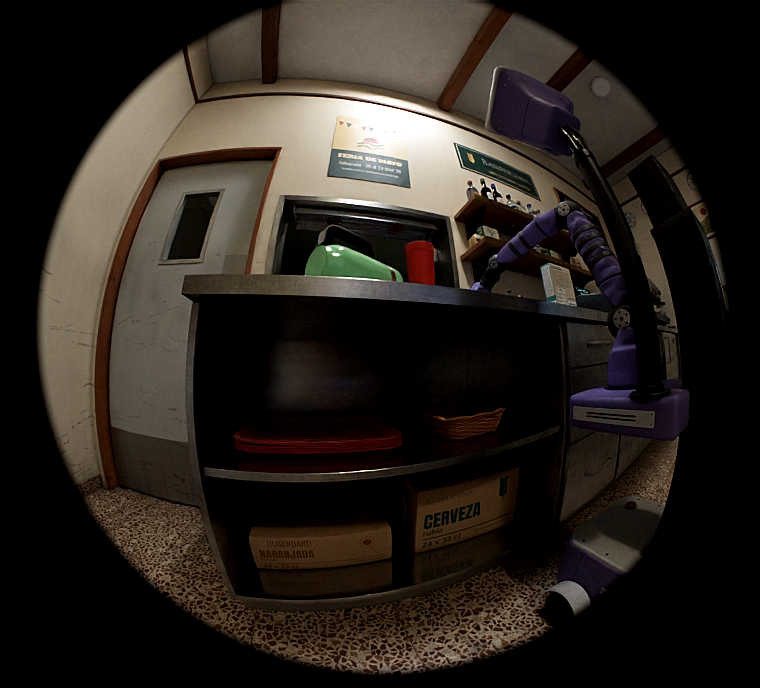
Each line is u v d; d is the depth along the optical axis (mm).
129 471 658
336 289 426
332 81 1389
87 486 396
